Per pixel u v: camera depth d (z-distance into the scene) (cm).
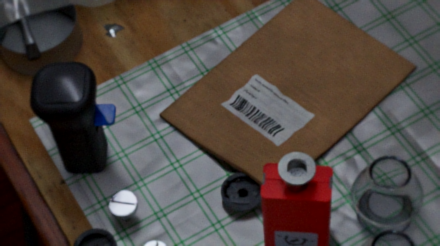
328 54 102.7
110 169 97.6
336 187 94.7
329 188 83.2
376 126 98.1
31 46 101.2
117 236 93.6
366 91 99.9
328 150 96.7
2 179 197.6
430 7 105.7
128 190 96.2
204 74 103.0
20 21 103.0
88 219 94.8
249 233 92.8
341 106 99.2
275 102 100.0
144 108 101.2
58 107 87.4
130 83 103.1
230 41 105.1
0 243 189.9
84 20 108.2
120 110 101.3
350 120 98.2
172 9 108.2
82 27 107.7
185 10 108.0
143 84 102.9
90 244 92.0
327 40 103.7
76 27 104.0
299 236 88.2
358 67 101.6
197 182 96.1
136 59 104.8
